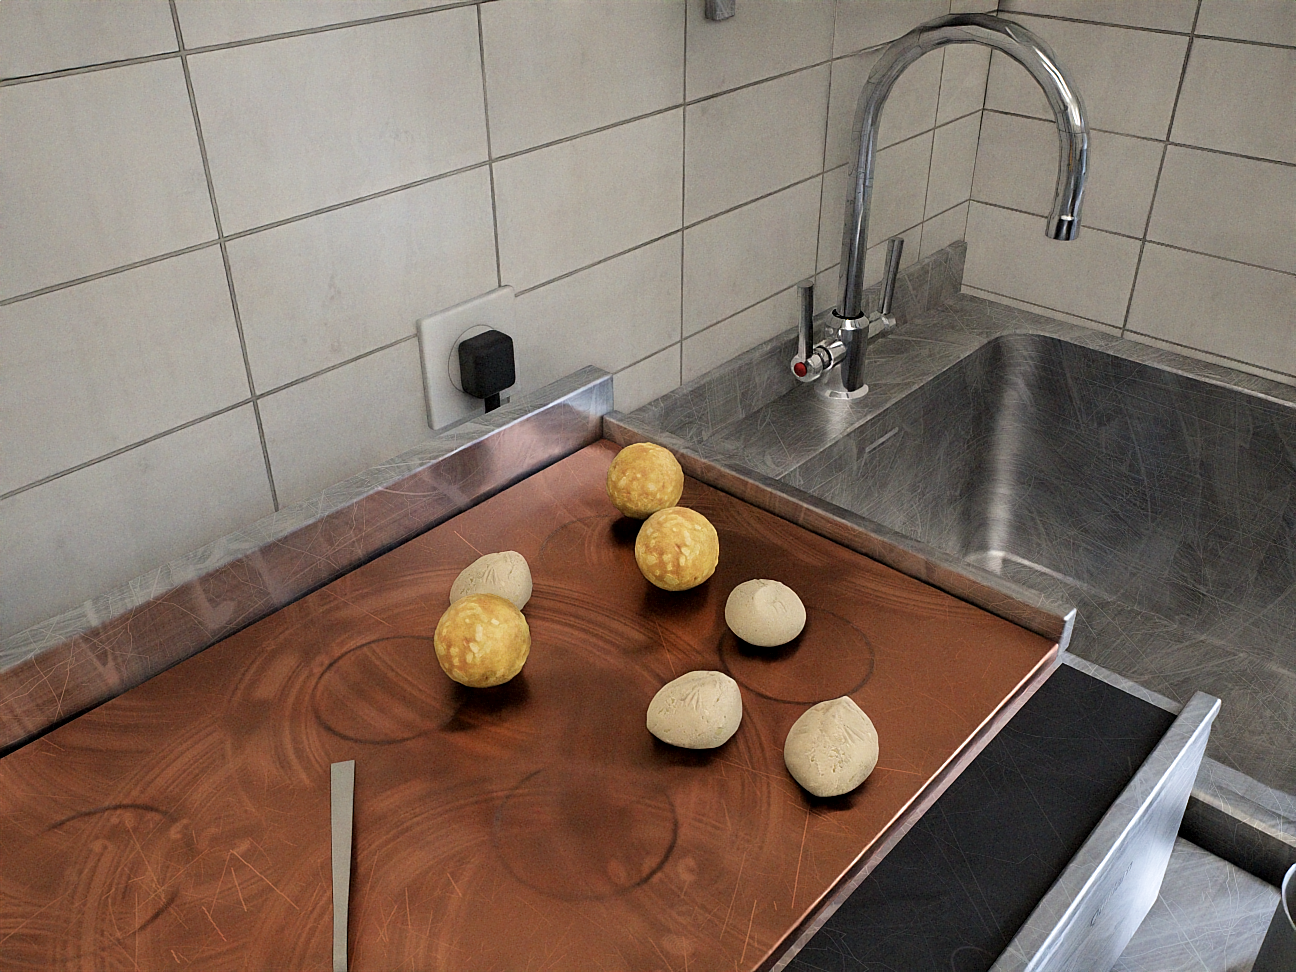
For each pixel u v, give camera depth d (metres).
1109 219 1.247
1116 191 1.231
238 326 0.695
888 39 1.105
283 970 0.442
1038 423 1.325
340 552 0.648
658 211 0.943
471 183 0.789
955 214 1.332
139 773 0.526
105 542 0.680
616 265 0.928
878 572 0.653
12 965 0.445
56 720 0.554
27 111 0.570
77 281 0.616
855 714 0.517
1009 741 0.557
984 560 1.406
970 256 1.372
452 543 0.677
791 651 0.596
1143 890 0.591
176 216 0.643
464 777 0.523
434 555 0.667
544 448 0.747
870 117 1.013
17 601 0.653
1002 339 1.285
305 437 0.760
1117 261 1.259
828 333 1.121
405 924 0.458
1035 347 1.291
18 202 0.581
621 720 0.554
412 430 0.827
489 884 0.474
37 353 0.613
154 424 0.677
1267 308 1.178
